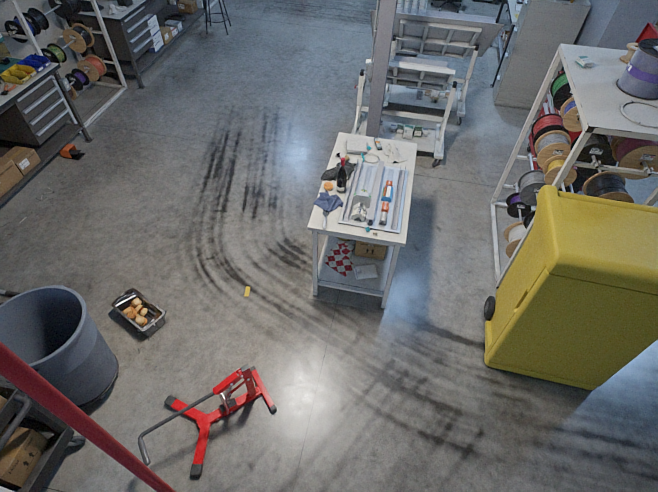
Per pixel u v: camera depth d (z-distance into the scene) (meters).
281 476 2.727
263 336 3.379
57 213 4.190
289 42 6.918
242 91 5.853
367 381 3.164
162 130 5.177
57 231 4.035
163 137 5.084
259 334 3.389
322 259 3.665
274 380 3.143
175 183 4.548
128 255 3.874
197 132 5.178
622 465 2.852
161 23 6.726
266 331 3.409
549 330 2.773
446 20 4.513
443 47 5.240
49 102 4.341
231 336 3.369
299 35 7.106
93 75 5.339
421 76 4.355
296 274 3.800
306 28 7.300
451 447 2.880
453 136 5.321
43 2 4.979
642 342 2.647
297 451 2.827
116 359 3.075
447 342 3.404
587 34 4.899
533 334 2.843
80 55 5.531
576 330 2.710
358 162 3.434
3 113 4.093
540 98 3.546
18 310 2.623
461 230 4.239
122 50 5.482
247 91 5.858
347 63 6.512
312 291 3.684
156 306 3.379
